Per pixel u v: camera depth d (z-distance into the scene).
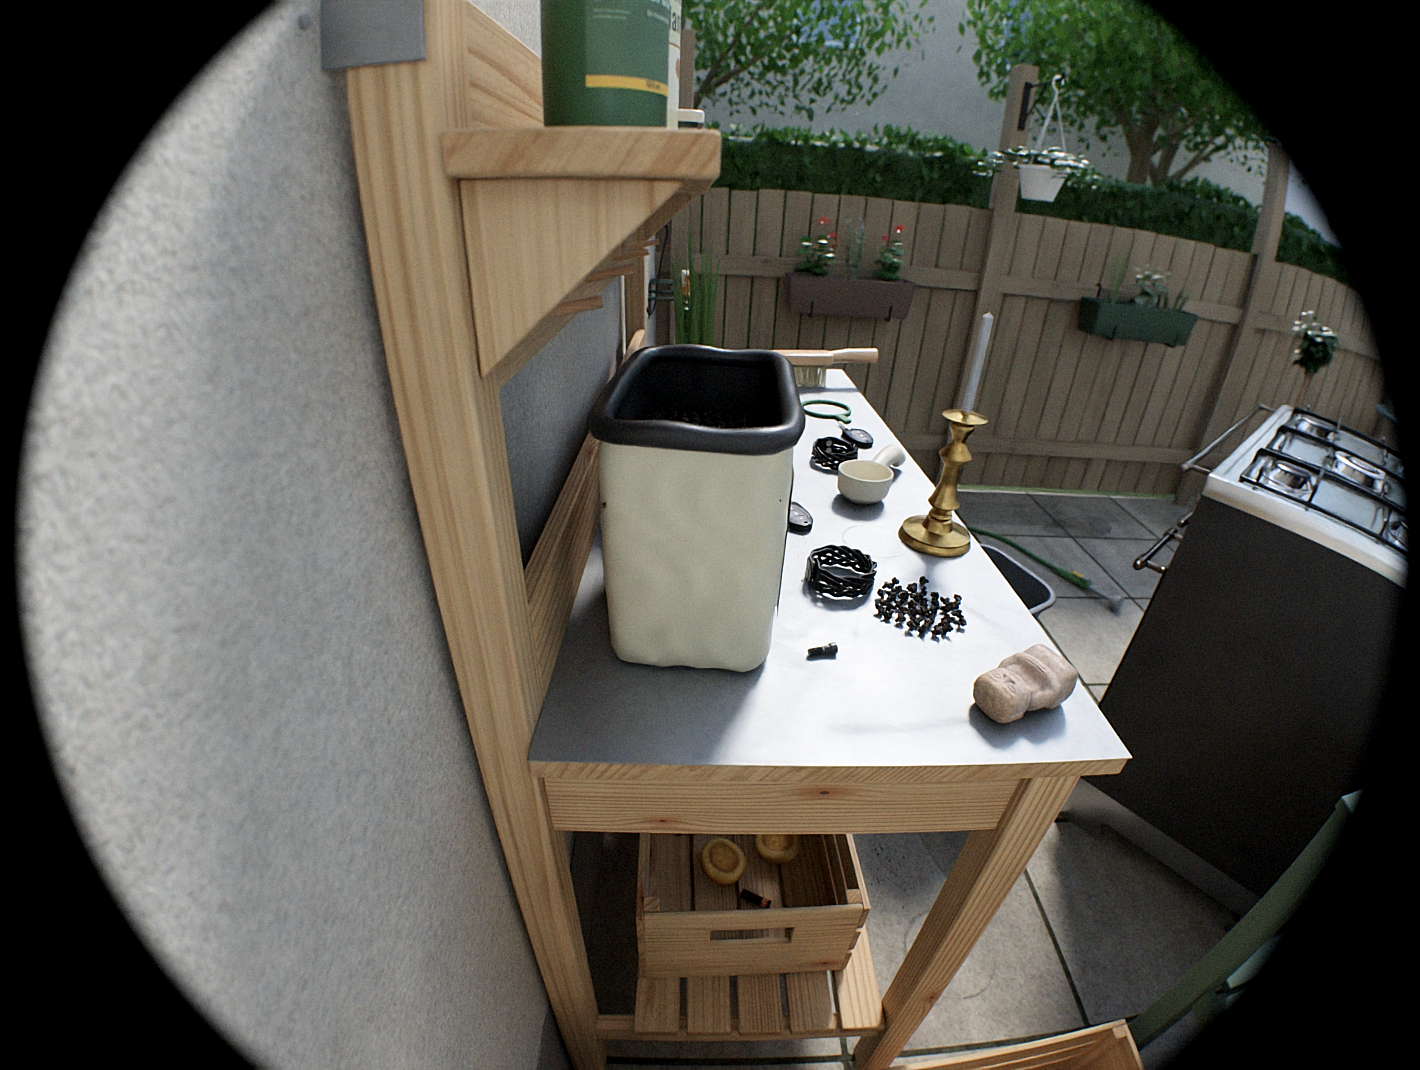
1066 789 0.490
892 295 2.215
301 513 0.251
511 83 0.378
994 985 0.998
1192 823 1.069
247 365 0.211
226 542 0.205
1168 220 3.690
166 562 0.176
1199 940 1.033
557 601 0.526
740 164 3.547
